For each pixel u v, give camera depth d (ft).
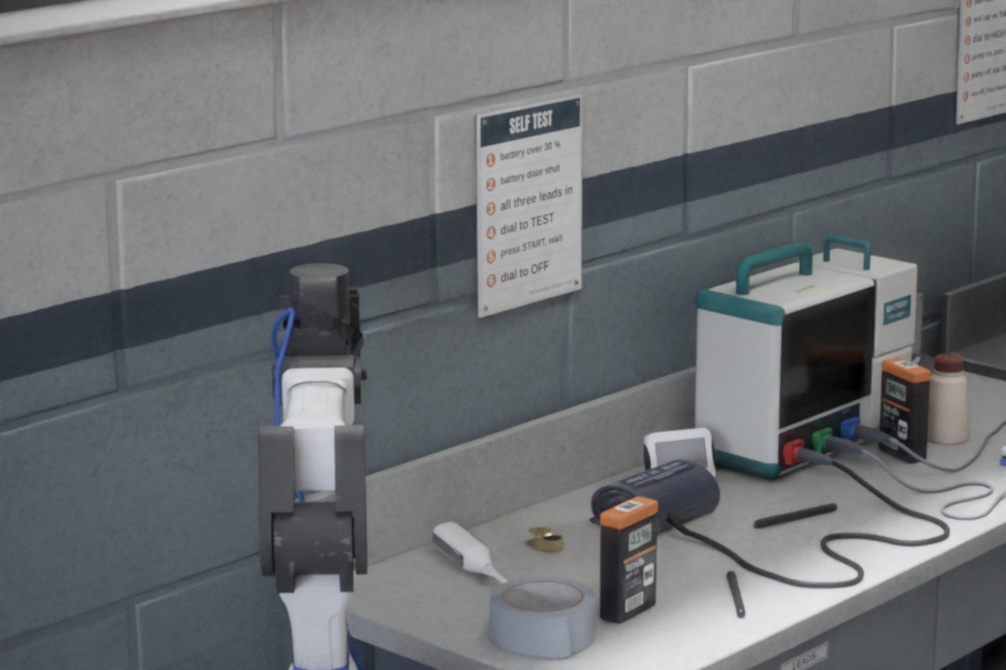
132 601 8.418
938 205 11.677
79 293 8.004
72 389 8.053
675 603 8.744
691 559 9.158
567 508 9.697
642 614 8.647
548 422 9.710
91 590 8.262
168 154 8.174
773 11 10.457
